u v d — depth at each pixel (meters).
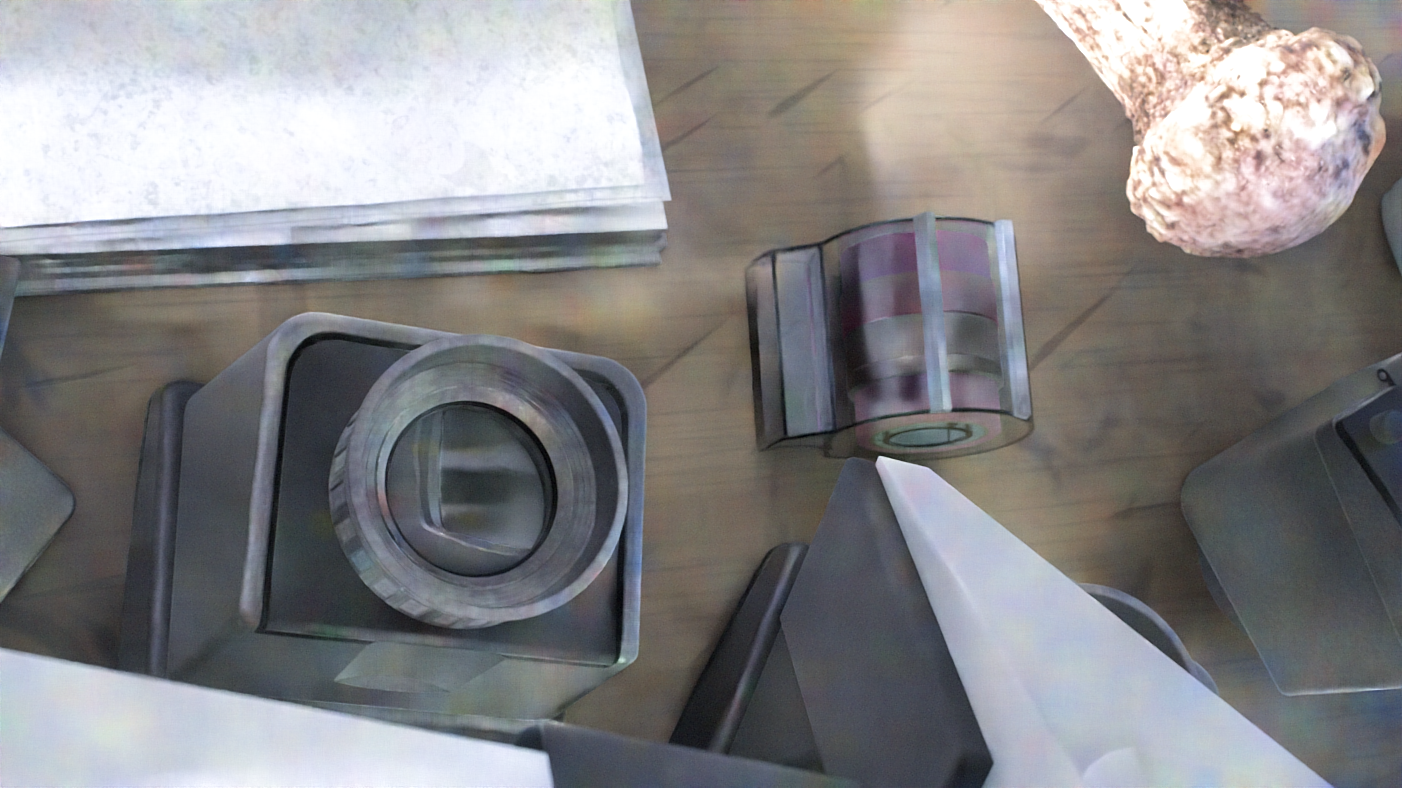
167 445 0.476
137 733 0.070
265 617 0.416
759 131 0.581
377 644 0.430
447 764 0.074
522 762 0.075
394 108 0.516
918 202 0.596
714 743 0.505
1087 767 0.106
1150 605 0.595
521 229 0.525
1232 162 0.572
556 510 0.432
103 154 0.484
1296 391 0.633
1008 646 0.117
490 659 0.440
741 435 0.557
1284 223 0.581
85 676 0.071
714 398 0.556
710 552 0.545
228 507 0.433
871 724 0.125
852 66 0.598
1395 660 0.535
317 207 0.503
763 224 0.575
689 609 0.539
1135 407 0.609
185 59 0.498
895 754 0.121
